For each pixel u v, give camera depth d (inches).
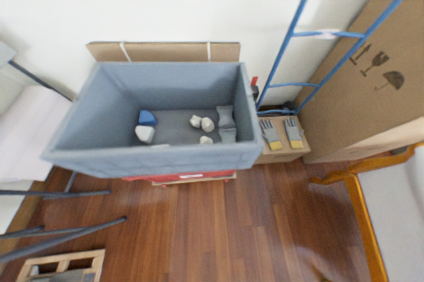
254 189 39.35
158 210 35.65
